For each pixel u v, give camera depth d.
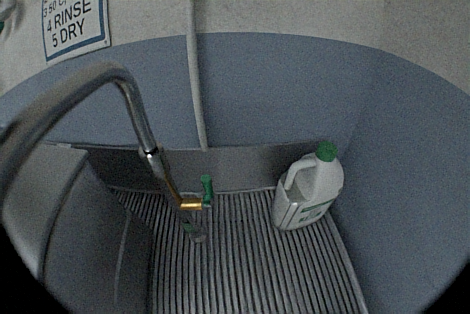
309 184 0.316
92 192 0.173
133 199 0.442
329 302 0.173
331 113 0.423
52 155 0.149
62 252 0.054
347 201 0.470
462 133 0.112
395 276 0.146
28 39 0.153
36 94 0.249
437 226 0.112
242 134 0.419
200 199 0.277
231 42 0.305
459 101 0.121
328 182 0.293
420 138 0.224
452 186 0.113
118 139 0.382
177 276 0.274
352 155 0.474
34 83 0.230
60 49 0.220
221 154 0.429
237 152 0.432
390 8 0.258
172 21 0.268
